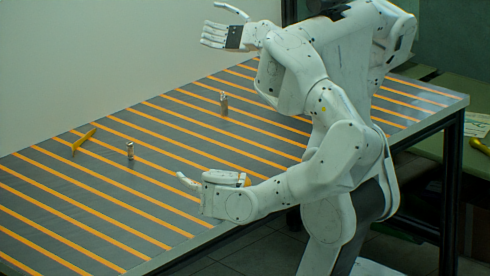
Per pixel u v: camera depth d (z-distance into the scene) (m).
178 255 2.717
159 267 2.695
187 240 2.727
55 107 3.285
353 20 2.714
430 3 4.502
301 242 4.120
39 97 3.234
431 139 3.946
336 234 2.794
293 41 2.533
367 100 2.786
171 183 3.006
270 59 2.515
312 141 2.795
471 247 3.956
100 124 3.379
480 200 3.914
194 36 3.613
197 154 3.163
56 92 3.273
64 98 3.300
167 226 2.792
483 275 3.869
